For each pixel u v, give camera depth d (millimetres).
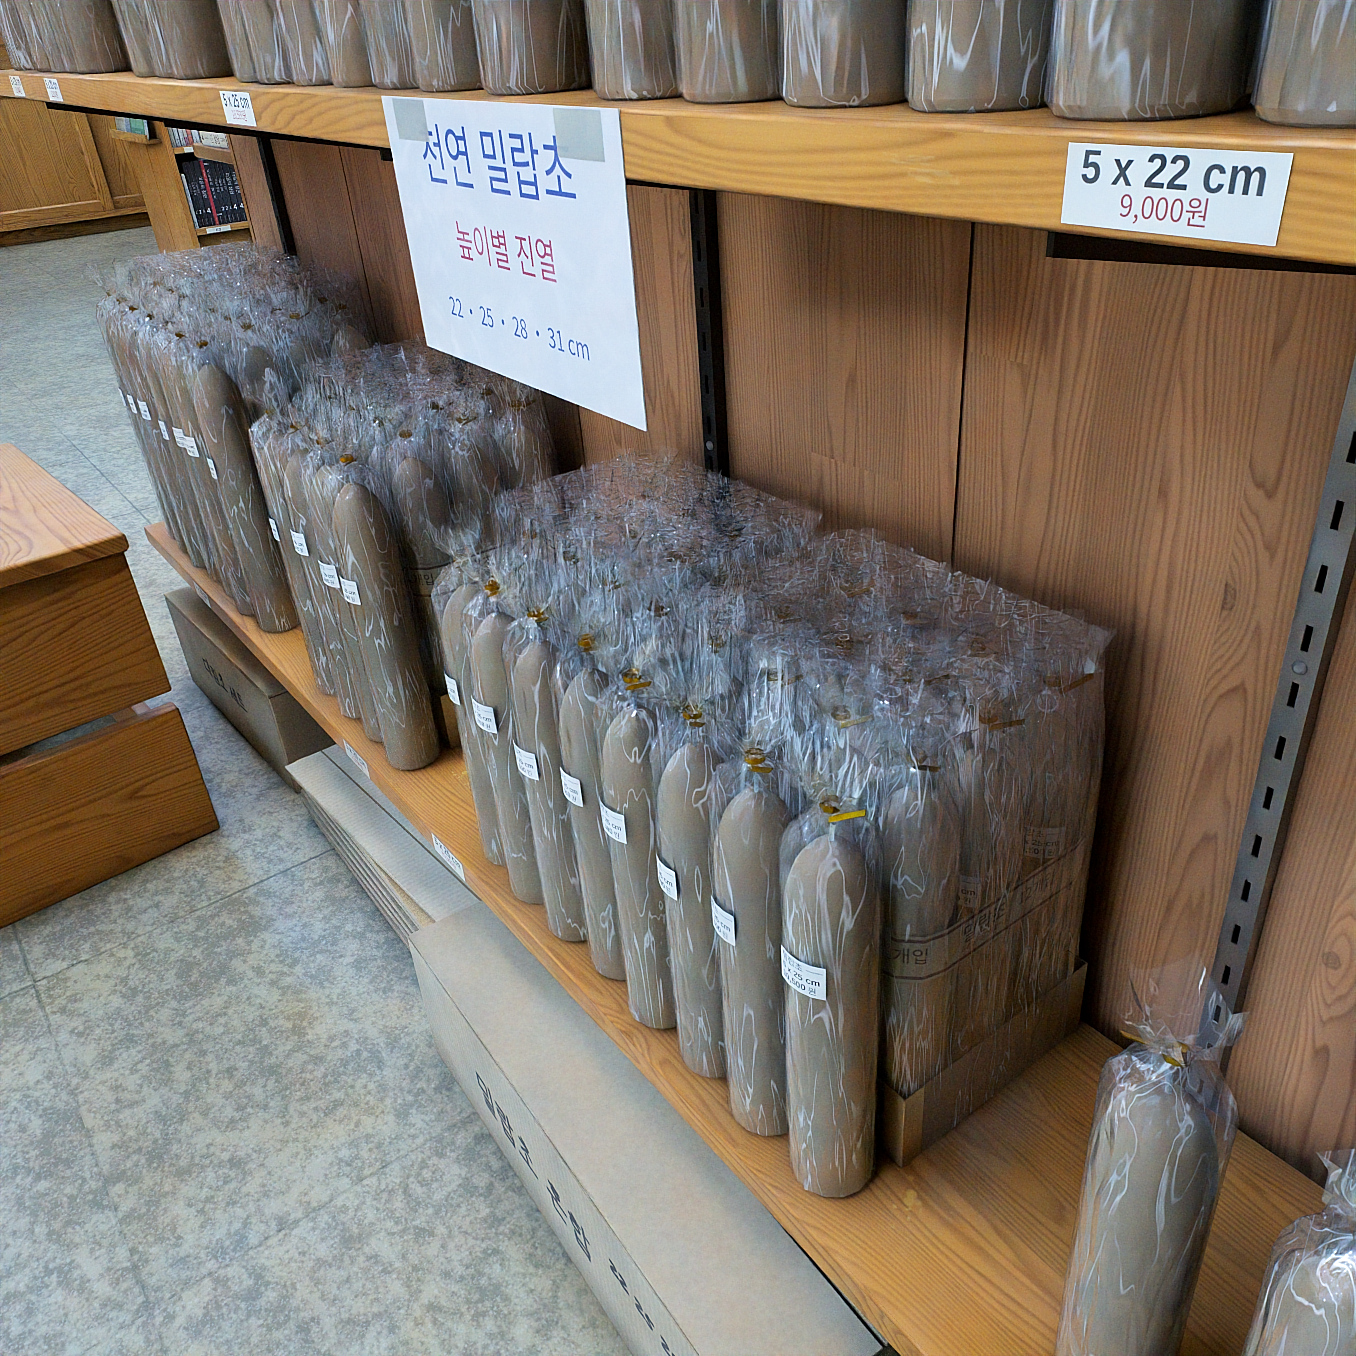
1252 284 528
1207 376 561
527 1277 898
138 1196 984
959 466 713
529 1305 879
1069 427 635
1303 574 546
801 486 841
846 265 726
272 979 1194
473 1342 858
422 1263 914
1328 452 528
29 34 1211
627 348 486
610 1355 843
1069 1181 680
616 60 453
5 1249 950
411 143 577
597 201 465
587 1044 903
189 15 849
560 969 858
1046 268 611
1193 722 639
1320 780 590
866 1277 637
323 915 1273
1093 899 751
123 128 4394
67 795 1284
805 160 367
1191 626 618
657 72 452
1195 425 575
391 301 1317
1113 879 730
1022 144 303
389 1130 1023
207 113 806
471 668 822
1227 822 645
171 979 1204
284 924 1265
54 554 1178
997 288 641
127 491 2489
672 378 923
